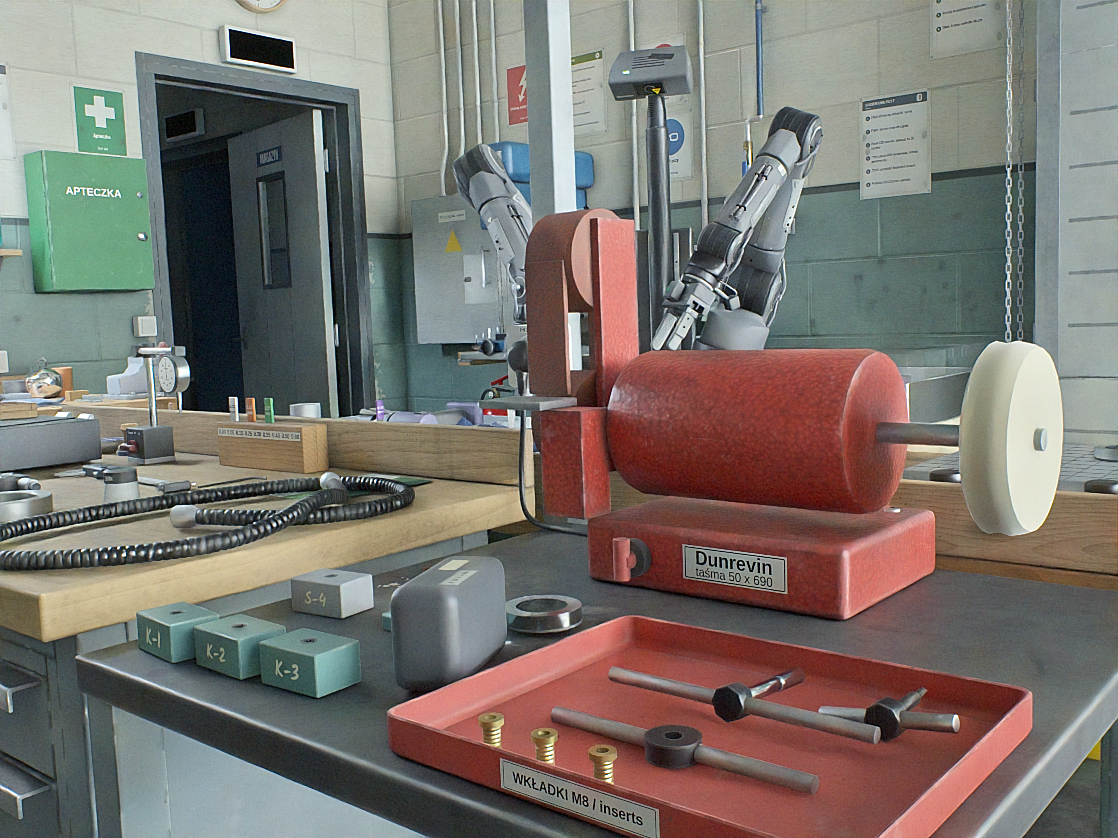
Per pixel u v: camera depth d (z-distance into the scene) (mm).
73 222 3602
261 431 1540
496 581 770
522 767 544
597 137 4122
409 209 4837
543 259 1045
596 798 514
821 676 696
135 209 3768
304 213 4861
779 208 2203
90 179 3642
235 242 5431
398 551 1146
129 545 952
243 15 4242
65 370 3494
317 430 1502
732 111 3736
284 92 4396
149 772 831
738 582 891
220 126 5714
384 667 771
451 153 4632
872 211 3447
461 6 4510
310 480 1310
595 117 4115
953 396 2964
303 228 4881
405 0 4721
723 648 743
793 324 3666
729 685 631
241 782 1107
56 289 3567
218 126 5726
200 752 1069
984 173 3212
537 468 1375
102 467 1518
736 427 903
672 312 2079
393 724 608
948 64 3248
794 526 916
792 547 857
